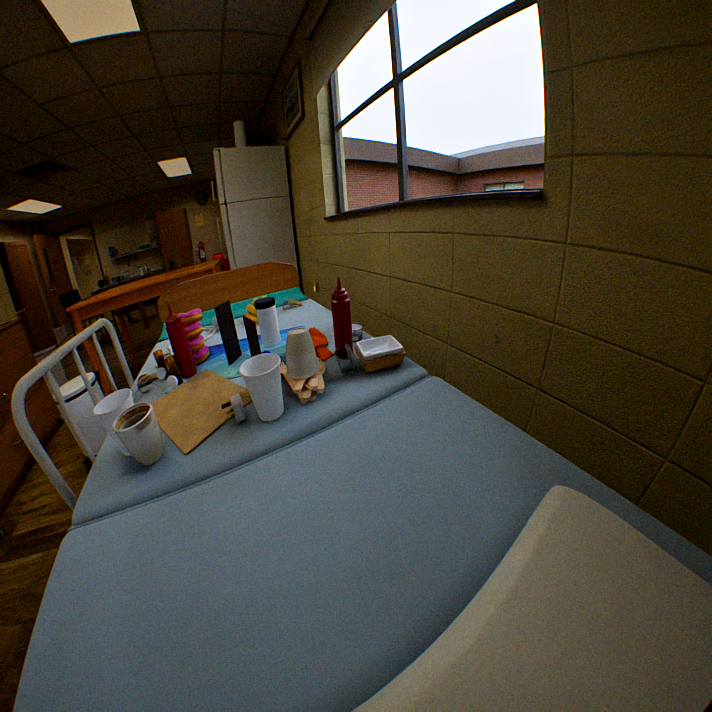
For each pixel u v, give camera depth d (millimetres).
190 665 150
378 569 246
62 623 137
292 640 184
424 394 532
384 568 246
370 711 97
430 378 589
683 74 163
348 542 278
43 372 331
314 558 262
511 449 366
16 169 1437
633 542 126
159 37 1070
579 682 67
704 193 206
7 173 1378
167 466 388
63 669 100
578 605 105
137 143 2423
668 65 179
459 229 811
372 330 1548
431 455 387
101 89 1257
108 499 311
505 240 667
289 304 1221
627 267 386
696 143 191
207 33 1214
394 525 292
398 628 189
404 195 1152
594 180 401
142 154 2782
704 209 214
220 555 260
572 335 545
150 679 129
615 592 99
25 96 806
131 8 752
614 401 460
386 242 1210
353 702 137
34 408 1015
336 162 1633
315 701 138
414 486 341
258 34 1380
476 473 341
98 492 318
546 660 86
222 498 338
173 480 366
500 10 470
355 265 1547
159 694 120
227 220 2079
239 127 1936
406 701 96
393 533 283
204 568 243
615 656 68
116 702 100
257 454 432
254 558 261
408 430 444
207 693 132
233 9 1077
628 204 349
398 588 225
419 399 519
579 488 272
